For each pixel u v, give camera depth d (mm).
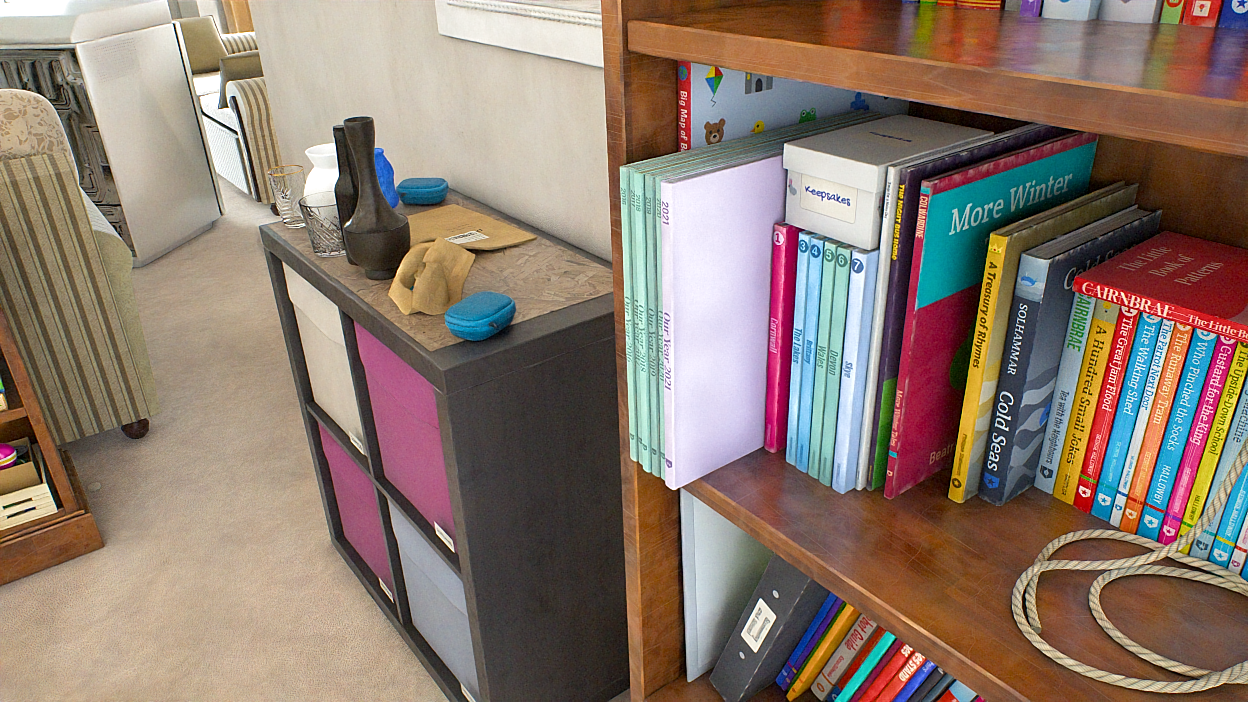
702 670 1071
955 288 729
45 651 1795
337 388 1689
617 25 708
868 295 714
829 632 937
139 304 3351
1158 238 747
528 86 1561
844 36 595
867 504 782
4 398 1878
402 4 1855
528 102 1577
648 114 753
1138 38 550
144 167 3636
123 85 3500
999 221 735
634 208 732
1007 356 721
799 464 829
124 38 3491
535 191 1652
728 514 801
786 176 755
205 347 3007
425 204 1796
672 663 1057
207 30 5169
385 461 1573
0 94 2152
